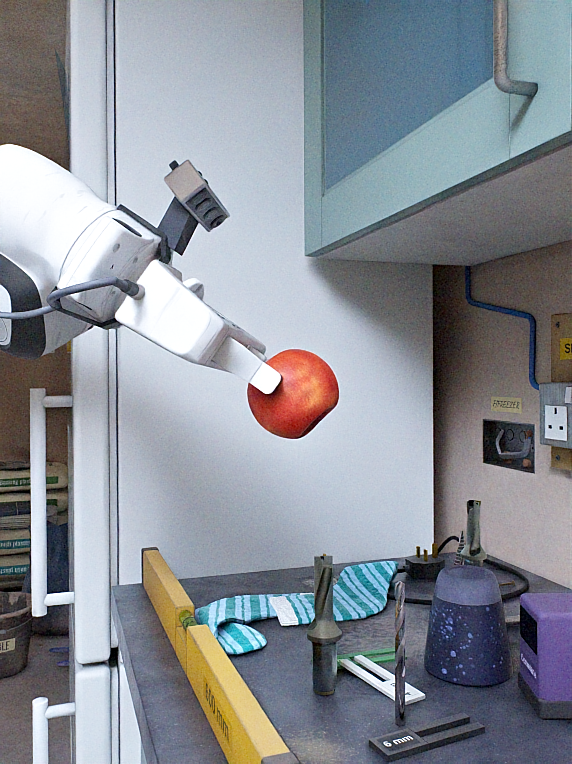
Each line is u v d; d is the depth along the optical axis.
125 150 1.036
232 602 0.911
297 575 1.054
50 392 4.409
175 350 0.463
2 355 4.318
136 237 0.510
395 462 1.180
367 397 1.163
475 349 1.206
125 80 1.035
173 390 1.060
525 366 1.078
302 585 1.004
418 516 1.194
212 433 1.080
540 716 0.612
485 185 0.675
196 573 1.073
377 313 1.168
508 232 0.904
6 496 3.952
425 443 1.198
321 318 1.136
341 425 1.148
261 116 1.102
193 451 1.071
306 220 1.084
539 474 1.049
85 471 1.020
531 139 0.572
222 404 1.085
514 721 0.611
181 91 1.062
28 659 2.957
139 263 0.544
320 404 0.523
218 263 1.081
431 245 0.995
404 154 0.780
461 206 0.761
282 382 0.518
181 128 1.062
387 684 0.672
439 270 1.317
